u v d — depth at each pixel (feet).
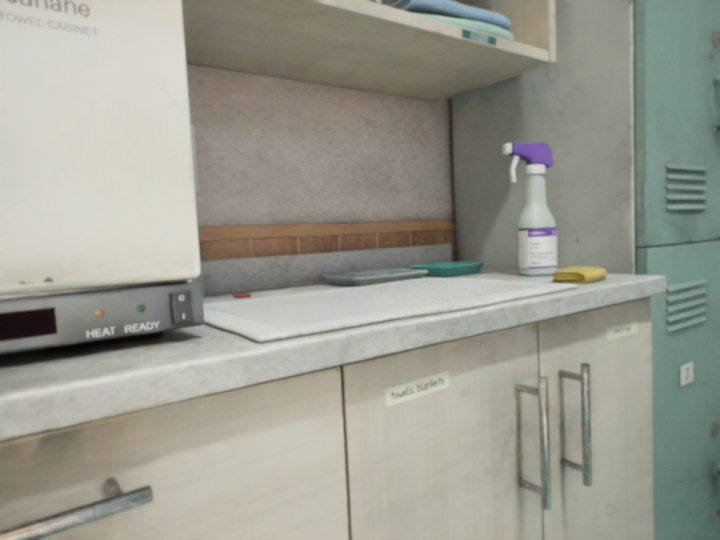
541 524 2.383
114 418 1.309
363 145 3.736
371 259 3.692
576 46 3.296
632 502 2.872
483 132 3.936
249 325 1.766
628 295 2.645
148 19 1.533
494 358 2.157
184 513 1.419
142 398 1.280
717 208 3.651
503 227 3.858
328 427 1.686
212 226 3.072
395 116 3.900
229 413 1.486
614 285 2.570
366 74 3.335
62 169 1.416
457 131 4.141
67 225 1.426
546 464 2.155
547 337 2.369
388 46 2.855
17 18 1.347
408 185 3.996
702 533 3.673
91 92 1.451
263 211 3.295
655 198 3.125
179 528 1.413
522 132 3.662
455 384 2.026
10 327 1.361
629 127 3.075
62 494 1.247
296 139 3.417
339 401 1.708
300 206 3.449
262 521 1.557
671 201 3.248
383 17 2.487
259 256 3.256
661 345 3.229
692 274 3.456
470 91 4.004
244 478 1.519
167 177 1.577
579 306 2.389
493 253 3.951
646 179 3.052
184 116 1.603
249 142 3.226
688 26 3.304
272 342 1.544
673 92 3.216
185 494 1.419
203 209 3.070
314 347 1.565
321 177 3.538
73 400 1.192
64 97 1.413
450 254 4.154
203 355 1.413
